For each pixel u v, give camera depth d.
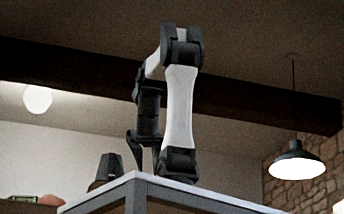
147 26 5.459
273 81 6.162
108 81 5.759
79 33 5.538
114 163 2.329
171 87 2.007
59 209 1.901
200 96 5.984
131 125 6.887
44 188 6.758
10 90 6.300
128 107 6.577
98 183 2.311
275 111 6.182
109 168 2.321
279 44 5.664
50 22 5.406
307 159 5.396
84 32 5.526
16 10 5.266
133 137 2.316
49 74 5.614
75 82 5.697
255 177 7.494
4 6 5.220
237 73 6.053
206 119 6.776
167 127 2.004
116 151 7.078
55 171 6.832
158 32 5.529
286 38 5.589
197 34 2.061
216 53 5.786
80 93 5.837
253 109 6.116
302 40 5.610
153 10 5.279
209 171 7.344
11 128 6.798
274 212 1.907
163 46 2.033
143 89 2.270
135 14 5.323
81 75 5.693
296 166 5.692
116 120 6.798
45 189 6.759
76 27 5.467
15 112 6.656
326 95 6.362
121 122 6.834
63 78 5.651
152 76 2.221
